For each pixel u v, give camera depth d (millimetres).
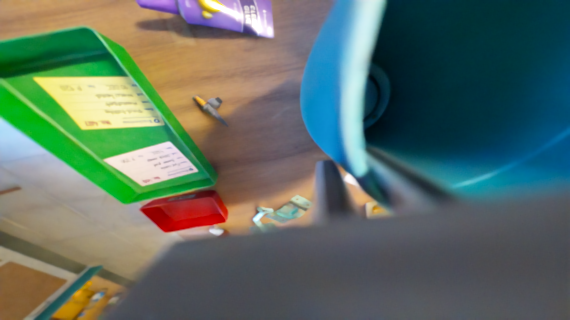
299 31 146
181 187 208
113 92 148
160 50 139
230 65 152
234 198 250
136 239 1250
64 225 1067
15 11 115
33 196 917
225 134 190
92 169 173
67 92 143
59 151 153
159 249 1363
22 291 998
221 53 146
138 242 1273
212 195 216
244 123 186
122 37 131
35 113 146
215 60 149
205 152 199
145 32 131
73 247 1194
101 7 120
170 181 213
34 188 891
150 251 1360
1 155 774
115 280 1440
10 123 130
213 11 119
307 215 303
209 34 138
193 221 250
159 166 198
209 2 116
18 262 1018
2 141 741
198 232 282
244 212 271
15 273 996
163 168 200
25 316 979
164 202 208
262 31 140
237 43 144
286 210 270
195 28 134
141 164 192
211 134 187
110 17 123
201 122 178
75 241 1163
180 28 133
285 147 212
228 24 128
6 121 129
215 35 139
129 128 169
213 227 268
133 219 1130
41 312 1049
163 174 205
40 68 132
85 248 1219
